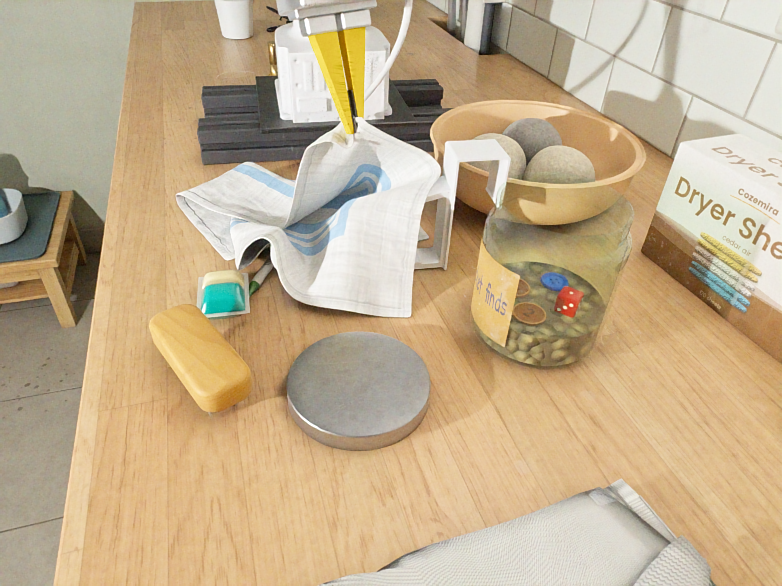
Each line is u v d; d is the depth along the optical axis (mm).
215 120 666
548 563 300
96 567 301
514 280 385
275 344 436
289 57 609
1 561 1225
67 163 1909
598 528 316
